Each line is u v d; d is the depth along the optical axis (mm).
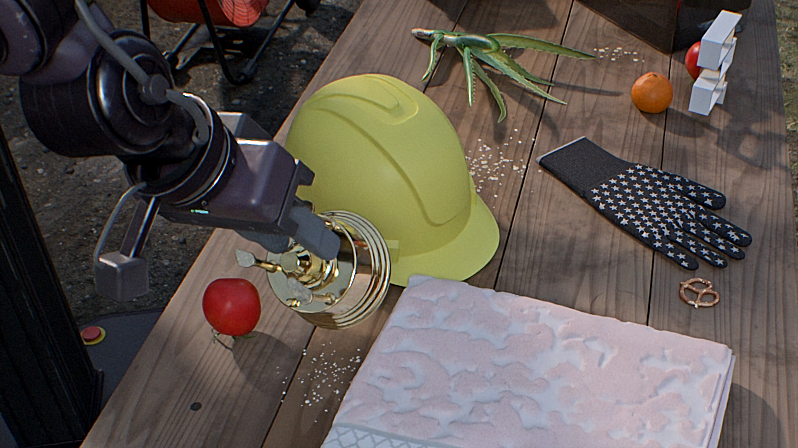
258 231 615
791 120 2829
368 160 979
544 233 1126
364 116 980
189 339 970
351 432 837
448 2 1557
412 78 1371
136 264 550
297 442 882
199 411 902
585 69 1416
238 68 2786
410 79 1369
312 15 3160
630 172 1200
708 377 903
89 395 1532
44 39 440
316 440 885
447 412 858
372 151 979
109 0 3189
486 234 1096
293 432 890
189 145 541
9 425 1423
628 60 1444
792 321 1038
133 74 482
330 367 953
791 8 3399
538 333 930
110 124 485
